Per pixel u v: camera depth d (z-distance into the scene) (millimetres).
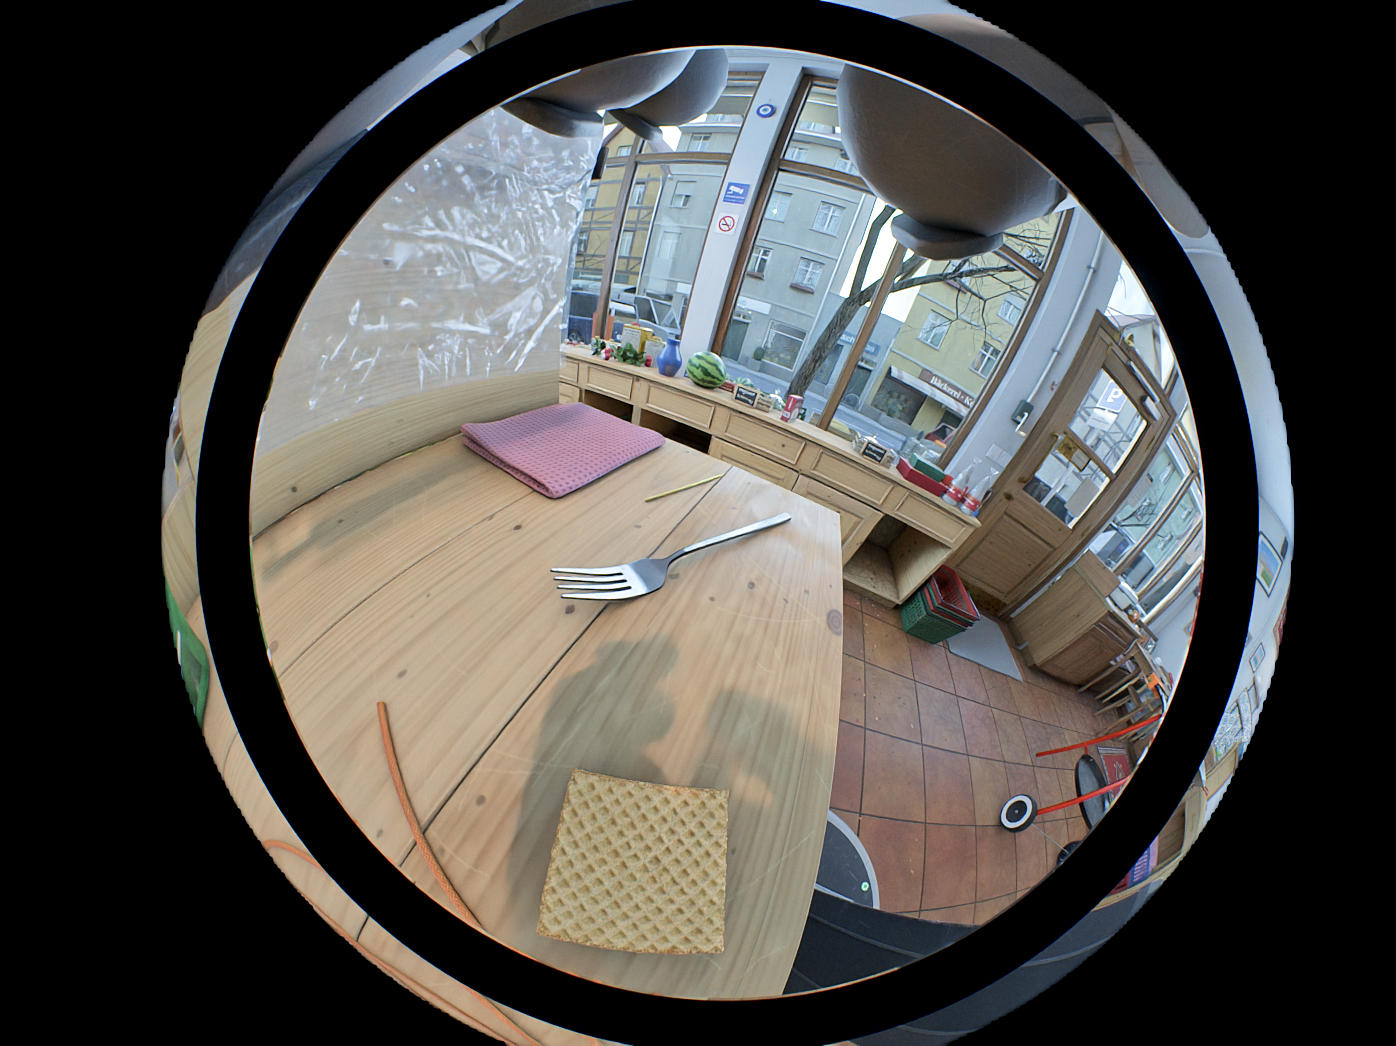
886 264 1061
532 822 54
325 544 79
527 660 99
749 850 66
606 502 199
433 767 51
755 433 1226
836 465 1175
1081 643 1065
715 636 140
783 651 144
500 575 124
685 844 52
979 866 408
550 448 213
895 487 1125
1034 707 1079
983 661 1320
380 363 108
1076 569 1258
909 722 933
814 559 219
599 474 213
